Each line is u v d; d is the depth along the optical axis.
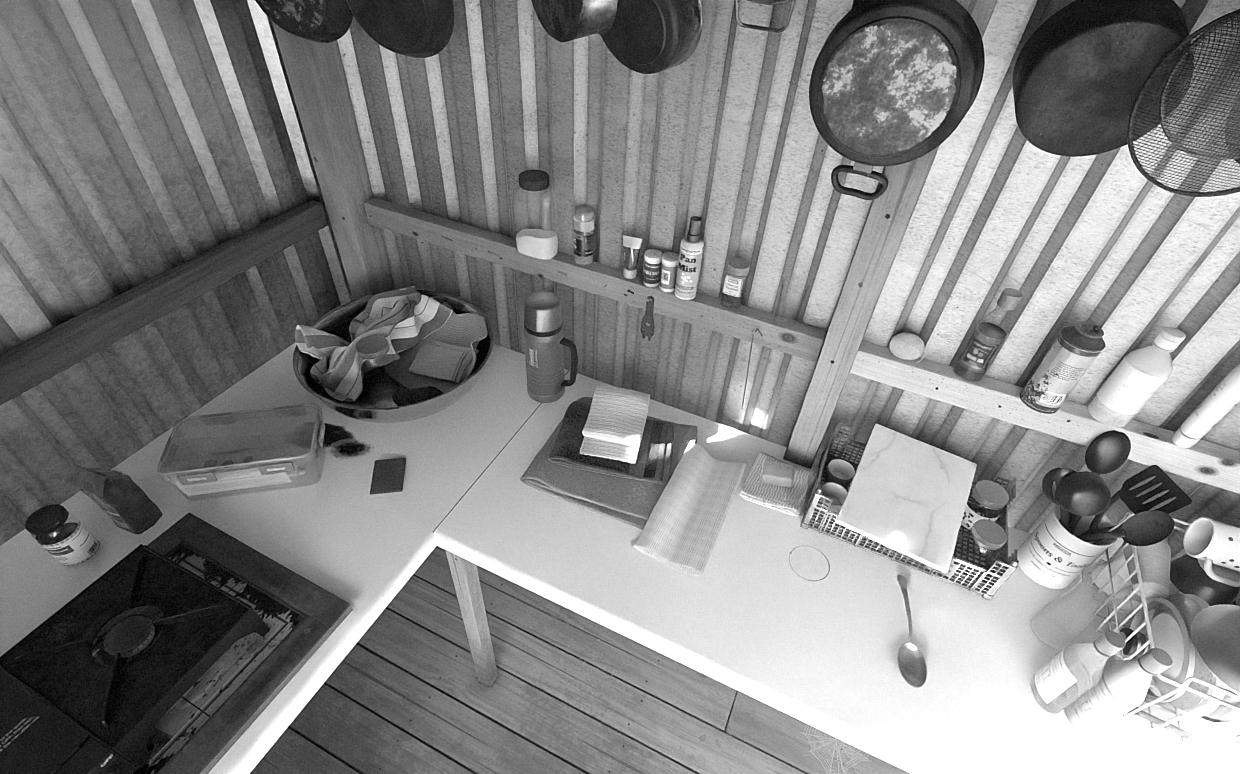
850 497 1.287
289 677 1.054
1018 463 1.338
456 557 1.445
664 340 1.573
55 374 1.214
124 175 1.265
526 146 1.396
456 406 1.575
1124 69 0.772
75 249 1.215
